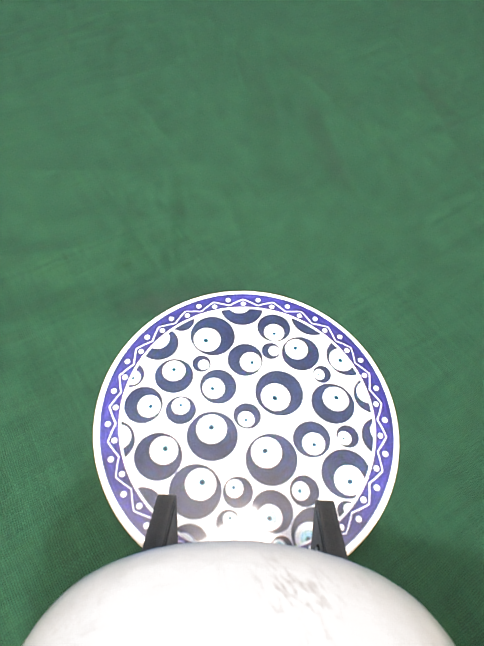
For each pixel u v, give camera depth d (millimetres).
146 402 145
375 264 191
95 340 165
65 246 186
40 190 201
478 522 141
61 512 135
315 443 141
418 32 289
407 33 288
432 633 66
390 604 66
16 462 142
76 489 139
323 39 279
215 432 141
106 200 200
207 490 132
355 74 262
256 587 62
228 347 157
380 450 142
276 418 145
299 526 129
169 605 60
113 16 277
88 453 144
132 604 62
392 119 242
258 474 136
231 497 132
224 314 164
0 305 170
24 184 202
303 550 72
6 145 214
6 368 157
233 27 279
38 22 268
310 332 162
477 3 312
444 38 287
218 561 67
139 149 219
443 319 179
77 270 180
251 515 130
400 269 191
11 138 217
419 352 171
